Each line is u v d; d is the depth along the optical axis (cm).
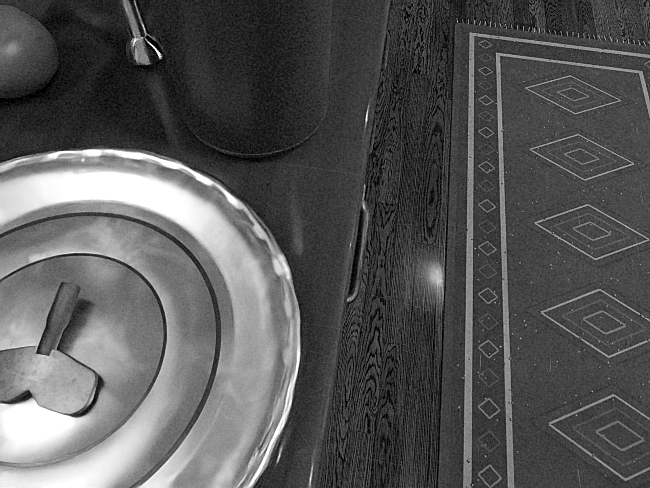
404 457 104.1
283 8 19.3
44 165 24.8
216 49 20.3
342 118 28.4
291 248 24.0
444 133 150.5
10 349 20.2
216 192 24.3
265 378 19.8
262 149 25.4
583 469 103.4
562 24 178.8
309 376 20.9
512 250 129.8
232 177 26.0
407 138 149.1
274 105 23.2
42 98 28.5
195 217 24.1
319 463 19.4
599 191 140.4
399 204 136.8
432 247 130.1
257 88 22.0
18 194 24.4
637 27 179.1
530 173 143.0
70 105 28.3
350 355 114.8
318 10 20.8
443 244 130.7
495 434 106.4
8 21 26.3
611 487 101.8
